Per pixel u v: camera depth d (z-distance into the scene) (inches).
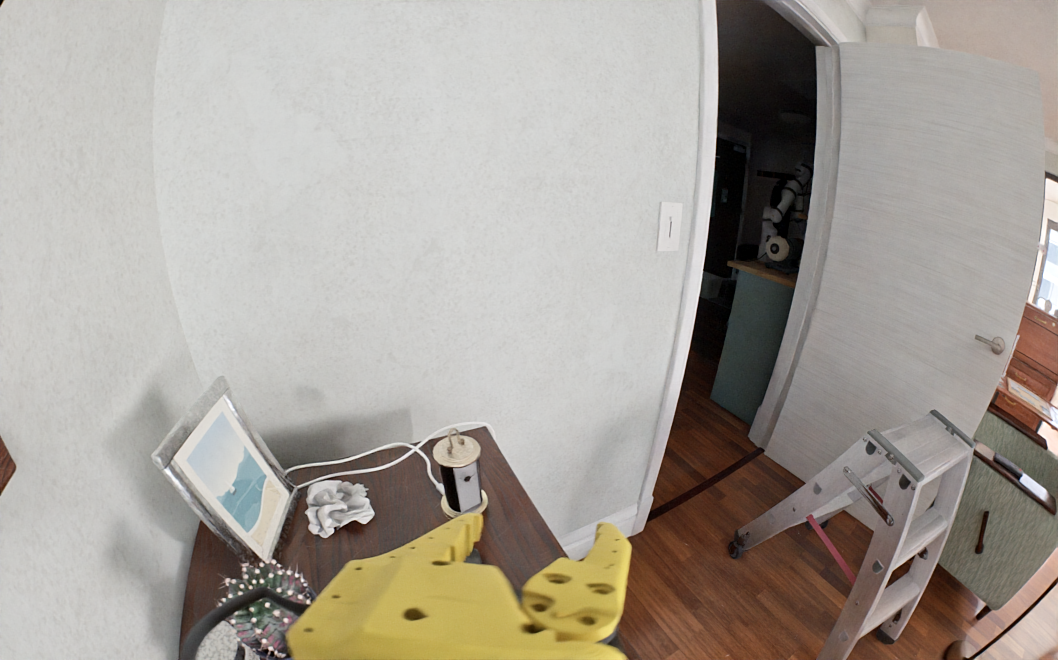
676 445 70.62
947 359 31.41
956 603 22.31
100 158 7.31
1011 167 15.84
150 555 8.47
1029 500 14.99
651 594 41.29
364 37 15.71
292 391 22.36
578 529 44.52
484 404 30.10
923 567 22.86
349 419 25.17
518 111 21.94
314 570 12.54
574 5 19.75
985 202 21.58
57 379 5.47
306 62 14.88
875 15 31.37
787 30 46.17
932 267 31.96
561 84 22.25
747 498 55.87
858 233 42.13
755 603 37.23
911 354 37.06
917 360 36.17
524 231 25.77
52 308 5.36
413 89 18.55
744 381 75.76
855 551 40.41
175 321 16.13
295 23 13.30
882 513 22.27
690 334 37.97
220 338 18.63
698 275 35.18
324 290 21.11
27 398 3.66
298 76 15.06
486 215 24.08
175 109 11.82
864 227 40.94
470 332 27.02
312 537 14.17
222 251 16.95
